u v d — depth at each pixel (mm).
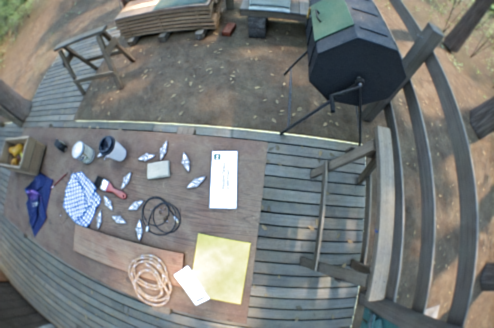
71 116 1877
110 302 1287
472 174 599
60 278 1306
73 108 1913
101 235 739
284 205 1566
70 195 788
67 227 759
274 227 1517
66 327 1115
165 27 2028
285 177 1646
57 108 1939
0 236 1343
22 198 795
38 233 734
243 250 750
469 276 475
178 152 873
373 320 1006
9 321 563
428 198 928
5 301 757
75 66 2175
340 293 1340
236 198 809
